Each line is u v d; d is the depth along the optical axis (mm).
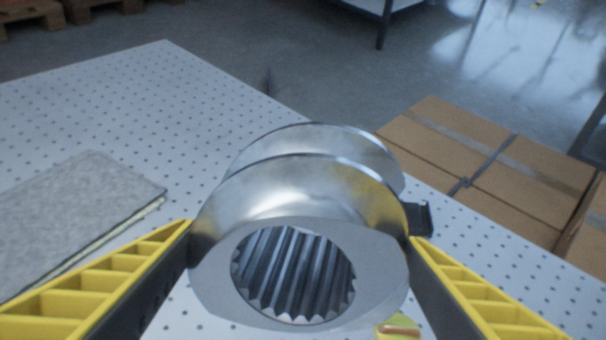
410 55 3009
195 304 504
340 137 137
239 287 128
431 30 3419
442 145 1395
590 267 784
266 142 137
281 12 3347
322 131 136
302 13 3382
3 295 469
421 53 3056
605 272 779
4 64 2305
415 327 456
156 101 817
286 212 113
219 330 483
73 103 780
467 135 1456
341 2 3047
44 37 2586
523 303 559
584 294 582
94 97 803
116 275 93
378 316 127
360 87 2573
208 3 3311
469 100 2603
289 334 488
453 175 1287
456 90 2684
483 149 1401
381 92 2556
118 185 620
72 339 68
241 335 481
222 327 486
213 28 2973
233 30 2987
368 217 125
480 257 611
